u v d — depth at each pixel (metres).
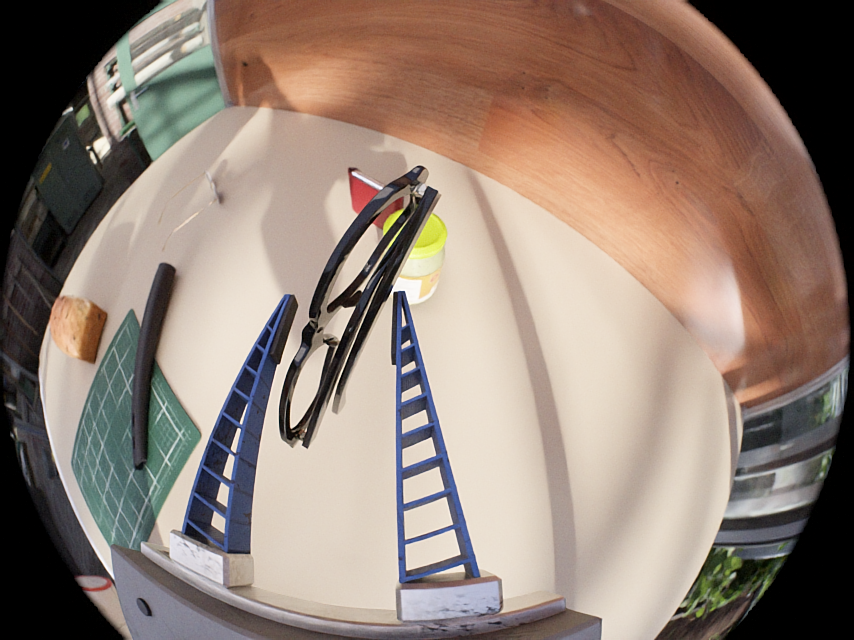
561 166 0.350
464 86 0.312
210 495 0.061
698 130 0.142
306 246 0.357
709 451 0.310
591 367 0.341
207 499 0.056
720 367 0.370
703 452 0.309
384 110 0.422
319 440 0.275
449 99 0.347
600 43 0.138
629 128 0.224
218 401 0.271
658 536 0.251
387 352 0.318
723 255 0.239
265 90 0.460
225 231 0.356
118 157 0.978
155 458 0.222
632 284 0.409
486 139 0.385
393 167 0.434
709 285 0.296
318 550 0.229
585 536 0.257
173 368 0.273
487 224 0.405
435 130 0.418
